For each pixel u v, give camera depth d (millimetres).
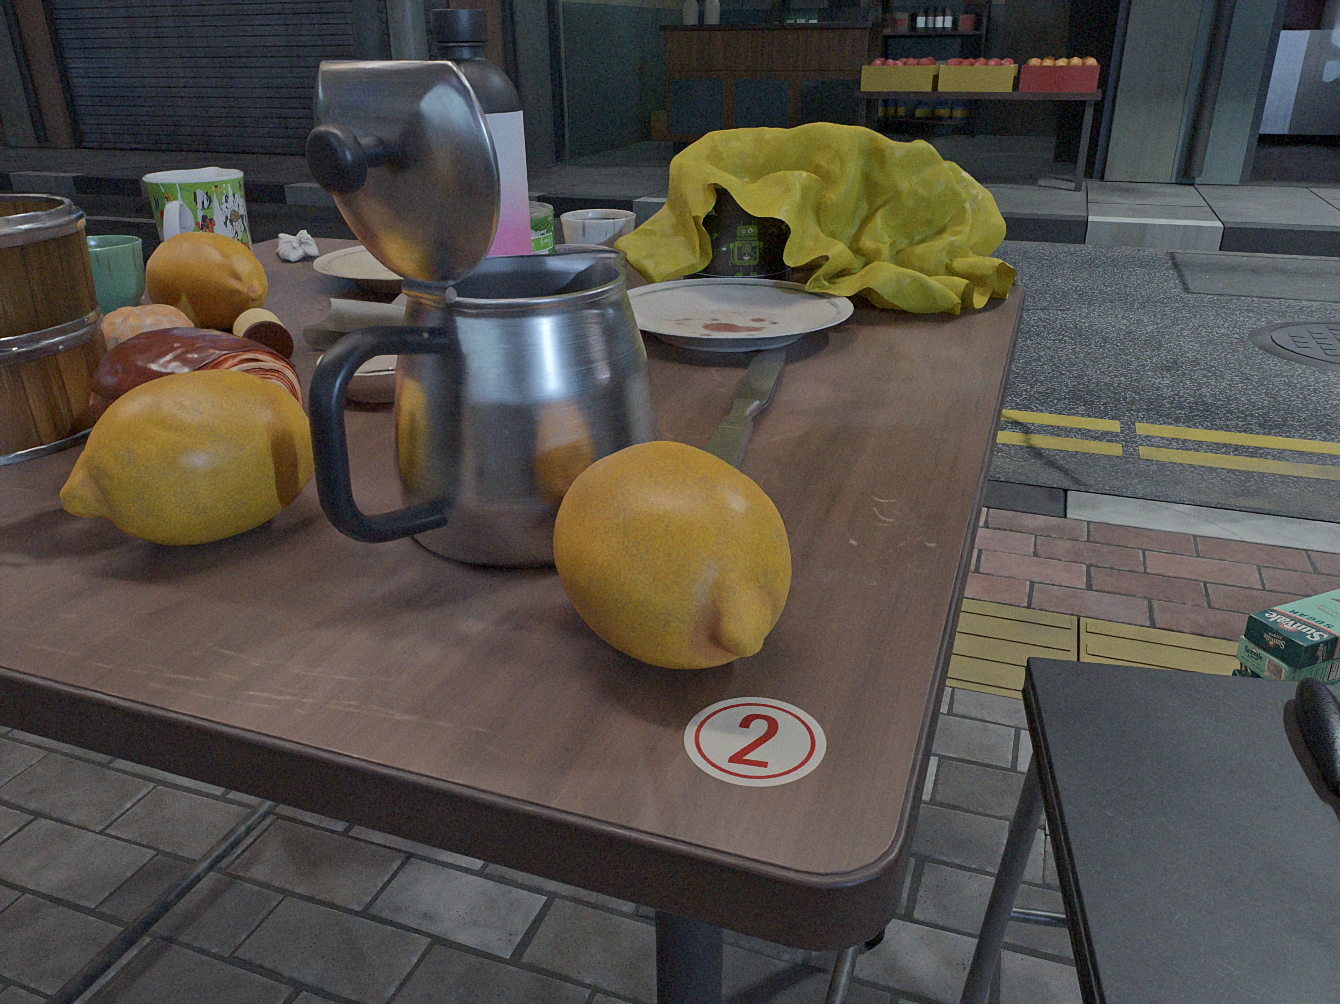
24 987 1123
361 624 376
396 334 366
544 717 323
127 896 1239
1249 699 794
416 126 333
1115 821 672
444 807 297
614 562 313
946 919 1195
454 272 363
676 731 316
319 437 353
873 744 309
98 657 357
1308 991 551
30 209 579
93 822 1355
